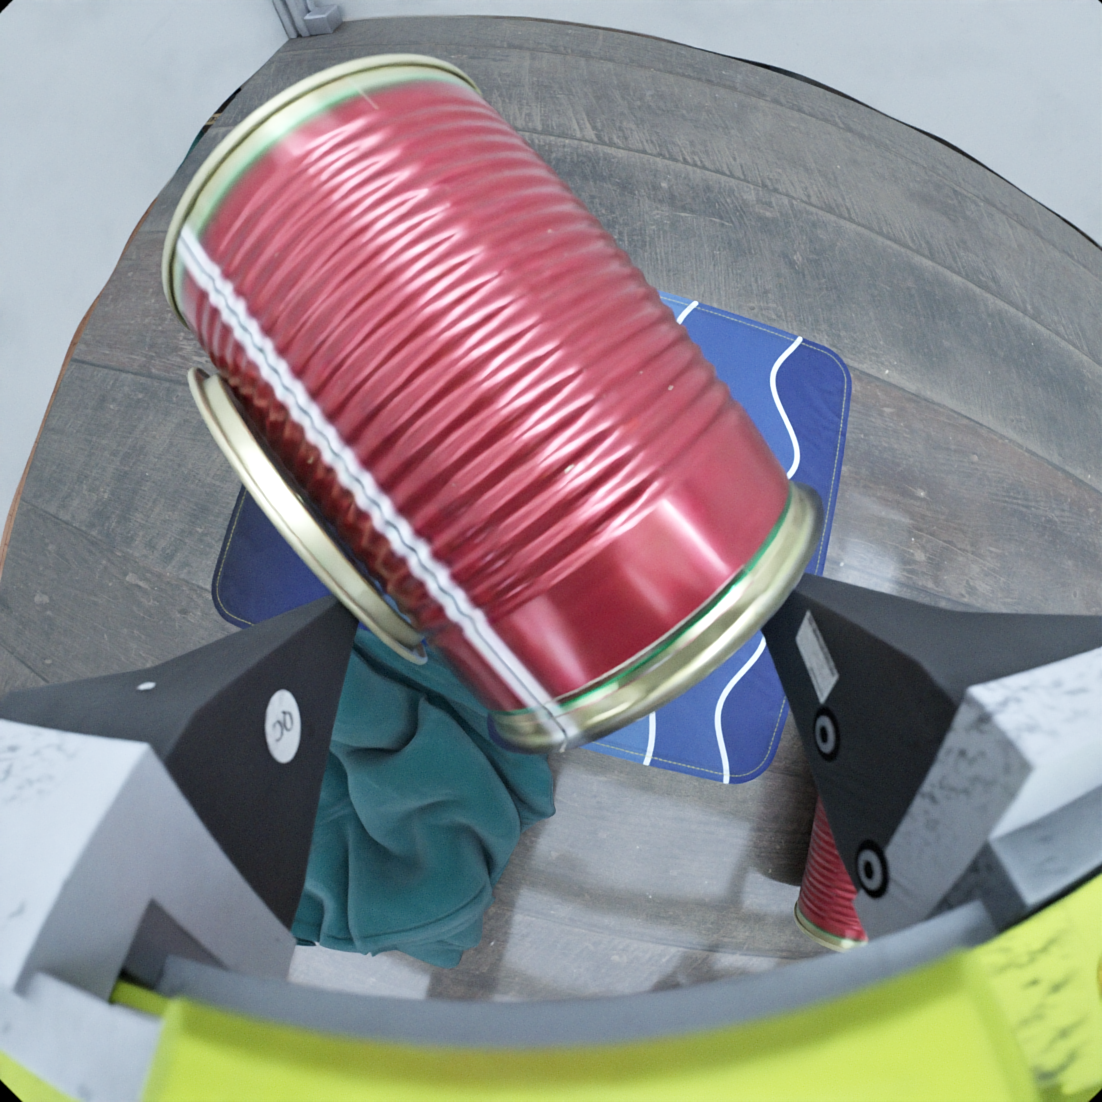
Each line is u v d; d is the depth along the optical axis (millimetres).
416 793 235
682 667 80
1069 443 308
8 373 272
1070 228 341
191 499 309
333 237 67
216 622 298
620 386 76
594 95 352
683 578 78
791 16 299
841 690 65
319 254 68
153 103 287
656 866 276
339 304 70
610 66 359
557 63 360
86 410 321
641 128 346
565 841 280
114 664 295
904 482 305
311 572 299
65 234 272
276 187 65
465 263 70
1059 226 341
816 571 296
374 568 92
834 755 66
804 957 264
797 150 343
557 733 89
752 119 348
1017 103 262
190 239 71
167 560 304
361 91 65
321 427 78
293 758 68
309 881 230
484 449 74
